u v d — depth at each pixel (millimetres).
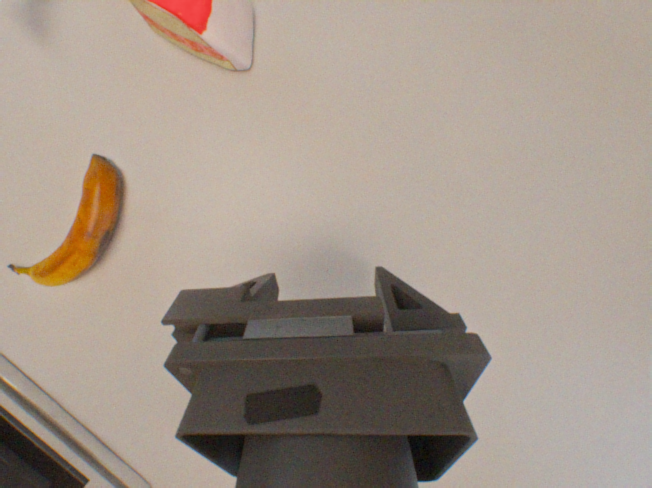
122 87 259
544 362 331
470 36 271
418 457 101
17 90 254
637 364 340
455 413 62
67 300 285
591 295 322
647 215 311
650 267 321
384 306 122
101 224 252
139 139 266
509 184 296
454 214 297
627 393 345
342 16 261
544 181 298
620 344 334
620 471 363
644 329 333
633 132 296
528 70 279
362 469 59
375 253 298
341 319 87
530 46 276
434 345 73
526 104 284
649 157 301
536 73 280
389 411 64
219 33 216
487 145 288
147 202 276
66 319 288
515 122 286
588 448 354
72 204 271
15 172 264
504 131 287
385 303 119
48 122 259
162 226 280
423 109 279
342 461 60
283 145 275
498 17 270
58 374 296
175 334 99
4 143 260
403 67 271
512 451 348
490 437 343
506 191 297
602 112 290
